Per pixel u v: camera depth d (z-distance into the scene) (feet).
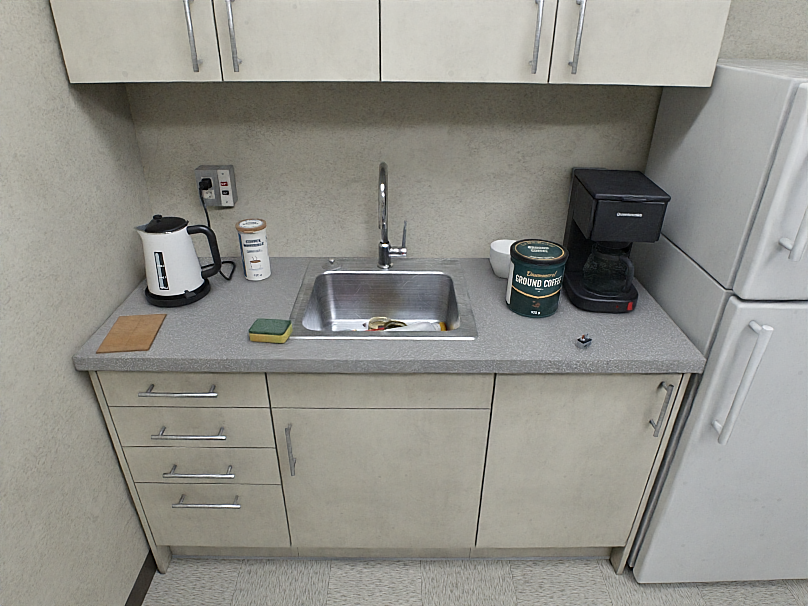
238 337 4.463
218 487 5.077
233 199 5.504
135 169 5.333
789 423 4.457
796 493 4.879
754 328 3.903
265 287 5.268
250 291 5.191
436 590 5.620
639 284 5.381
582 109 5.224
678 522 5.055
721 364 4.158
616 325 4.672
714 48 3.996
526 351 4.308
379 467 4.947
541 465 4.943
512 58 4.039
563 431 4.741
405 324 5.487
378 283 5.628
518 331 4.576
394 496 5.136
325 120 5.273
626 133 5.335
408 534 5.409
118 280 5.026
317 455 4.873
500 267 5.381
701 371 4.266
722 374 4.200
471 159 5.464
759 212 3.674
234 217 5.759
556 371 4.259
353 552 5.877
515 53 4.021
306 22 3.915
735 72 3.925
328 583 5.681
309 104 5.198
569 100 5.183
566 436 4.770
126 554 5.147
